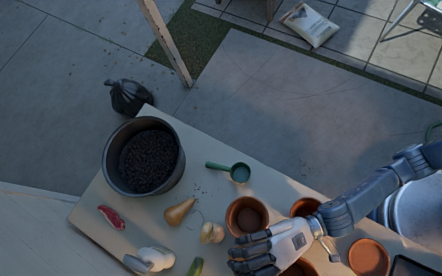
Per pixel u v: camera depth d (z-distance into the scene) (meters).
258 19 2.196
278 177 0.959
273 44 2.091
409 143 1.689
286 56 2.038
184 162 1.002
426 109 1.742
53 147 2.095
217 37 2.198
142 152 1.005
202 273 0.893
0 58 2.521
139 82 2.170
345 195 0.772
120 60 2.277
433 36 1.906
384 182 0.814
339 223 0.695
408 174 0.858
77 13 2.556
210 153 1.029
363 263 0.823
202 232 0.734
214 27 2.237
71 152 2.054
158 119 0.966
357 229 0.864
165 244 0.943
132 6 2.469
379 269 0.811
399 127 1.732
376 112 1.788
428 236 1.265
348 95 1.858
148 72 2.189
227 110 1.964
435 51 1.866
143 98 1.902
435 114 1.723
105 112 2.126
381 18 2.021
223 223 0.936
